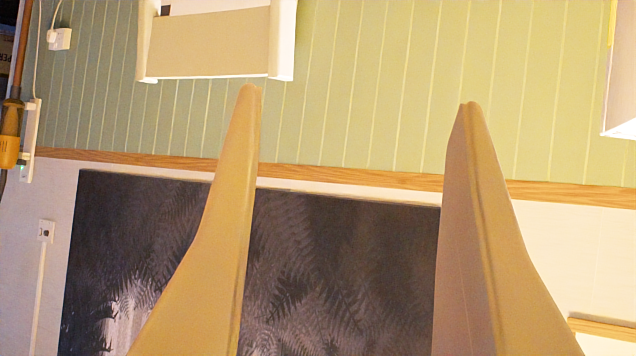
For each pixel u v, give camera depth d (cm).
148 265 425.7
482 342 16.6
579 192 270.4
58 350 478.2
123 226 444.7
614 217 262.1
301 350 346.6
